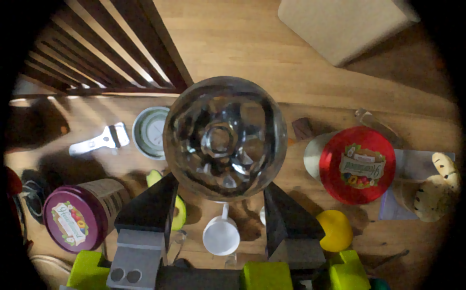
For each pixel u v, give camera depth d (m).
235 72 1.093
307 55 1.081
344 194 0.269
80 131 0.373
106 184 0.344
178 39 1.075
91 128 0.372
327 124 0.369
